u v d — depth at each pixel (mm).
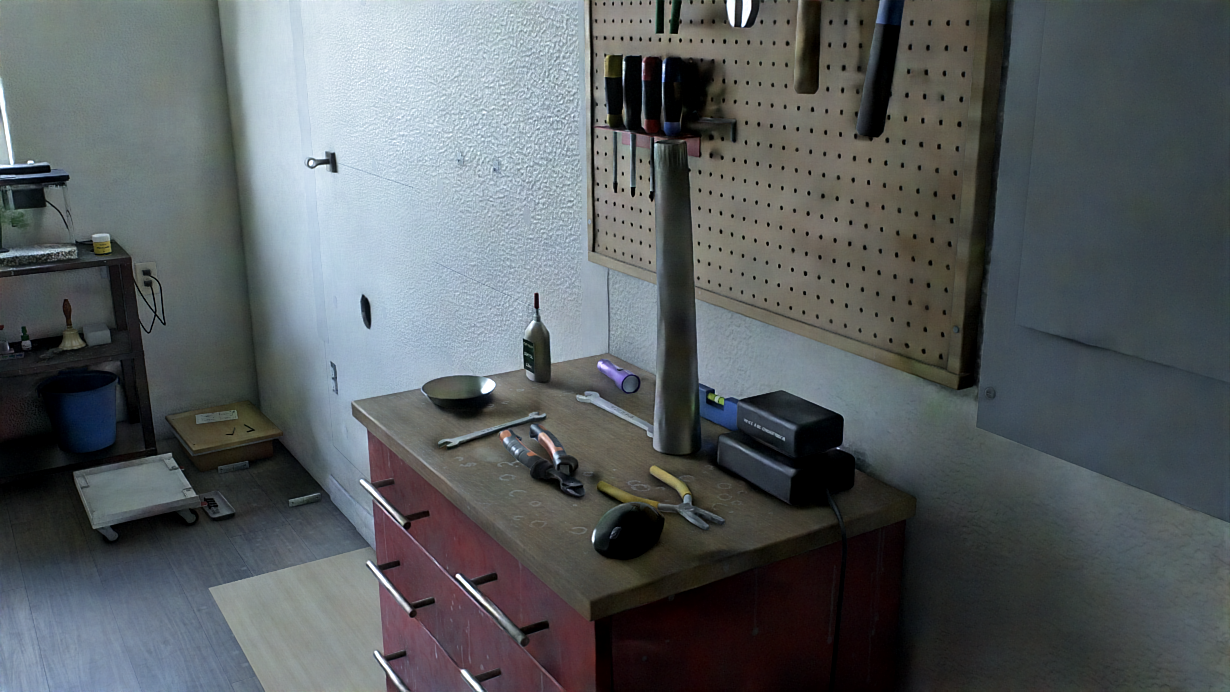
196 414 4024
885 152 1263
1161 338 920
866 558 1321
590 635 1140
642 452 1462
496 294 2263
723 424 1546
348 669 2638
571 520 1268
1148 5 884
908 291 1266
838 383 1423
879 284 1303
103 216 3794
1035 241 1010
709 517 1256
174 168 3876
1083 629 1159
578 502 1315
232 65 3785
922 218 1231
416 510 1539
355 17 2704
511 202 2139
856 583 1322
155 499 3371
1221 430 903
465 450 1474
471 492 1345
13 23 3522
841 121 1315
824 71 1326
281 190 3509
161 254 3922
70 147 3691
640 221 1722
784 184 1420
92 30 3642
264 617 2868
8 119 3580
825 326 1396
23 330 3638
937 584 1329
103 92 3703
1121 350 953
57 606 2932
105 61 3683
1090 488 1125
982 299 1204
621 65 1650
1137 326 937
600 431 1536
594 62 1763
